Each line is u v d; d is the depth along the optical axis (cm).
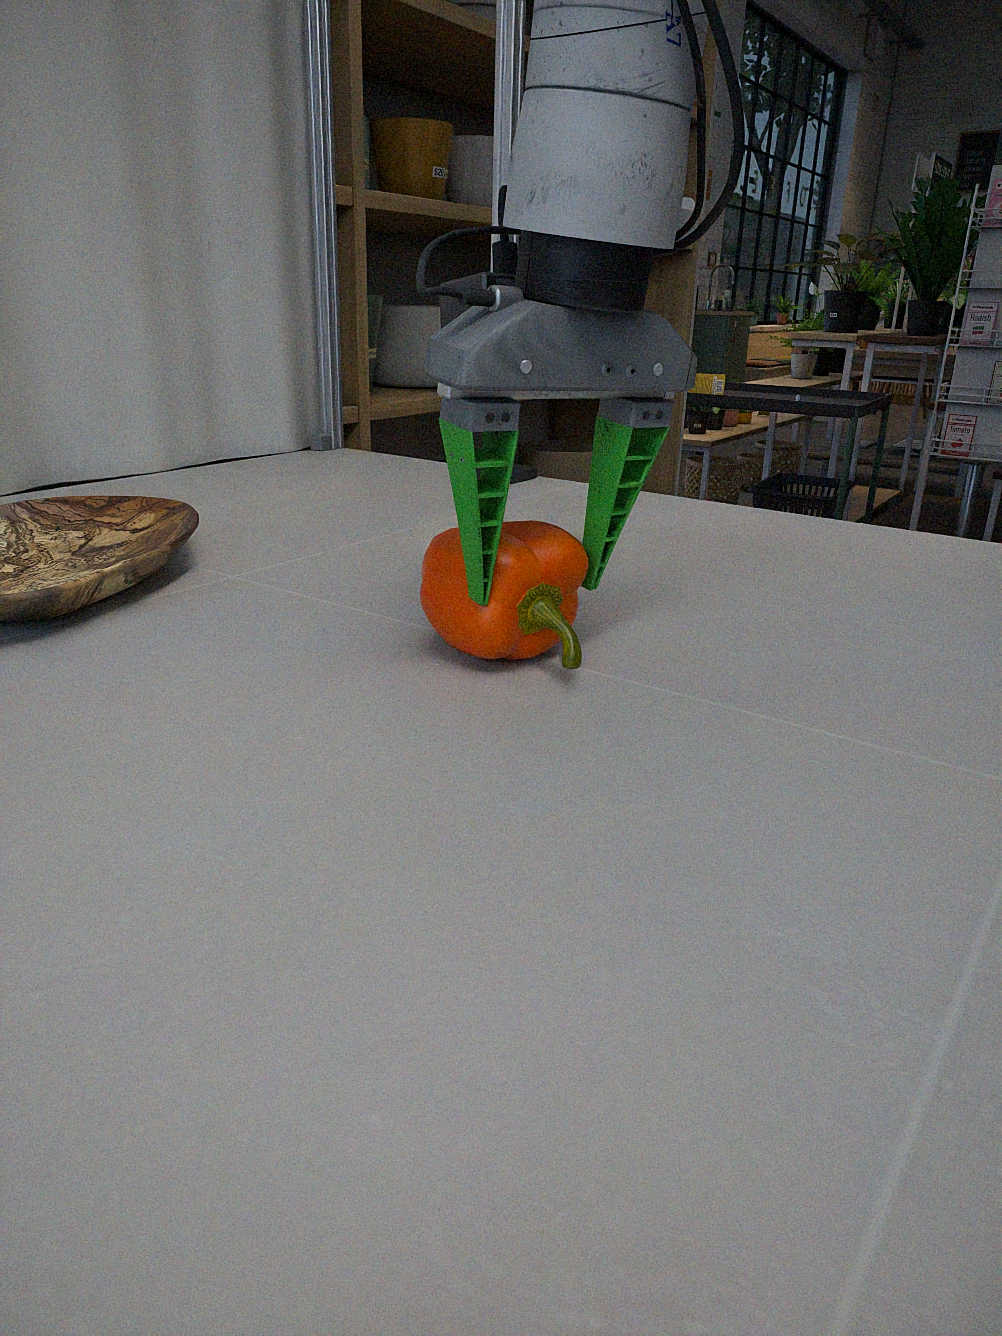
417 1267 19.3
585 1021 25.9
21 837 33.7
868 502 358.9
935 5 1076.6
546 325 40.5
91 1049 24.5
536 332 40.4
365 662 50.4
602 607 60.3
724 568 69.8
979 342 290.8
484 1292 18.8
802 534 80.6
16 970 27.2
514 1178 21.2
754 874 32.7
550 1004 26.5
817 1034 25.7
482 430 41.6
